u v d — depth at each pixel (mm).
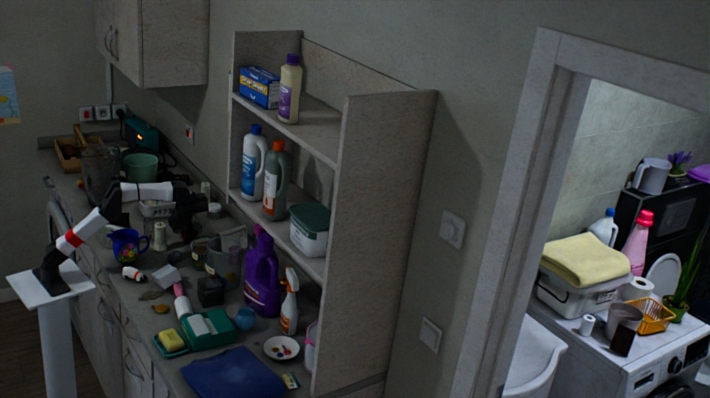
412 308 1942
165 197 2341
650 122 2848
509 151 1510
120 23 2894
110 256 2525
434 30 1679
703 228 3393
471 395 1766
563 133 1465
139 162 3059
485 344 1697
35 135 3362
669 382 2544
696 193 3163
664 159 3067
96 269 2679
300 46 2223
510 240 1556
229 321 2155
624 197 2942
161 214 2879
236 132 2230
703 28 1120
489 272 1625
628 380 2337
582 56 1310
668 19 1168
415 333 1948
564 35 1337
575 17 1327
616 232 2824
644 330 2570
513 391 2172
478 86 1580
